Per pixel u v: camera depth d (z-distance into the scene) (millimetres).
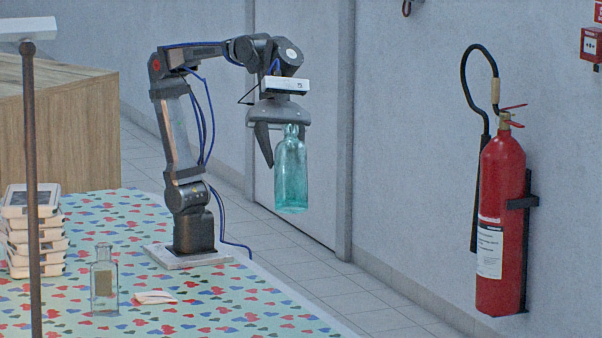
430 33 5509
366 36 5957
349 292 5907
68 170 5378
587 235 4754
